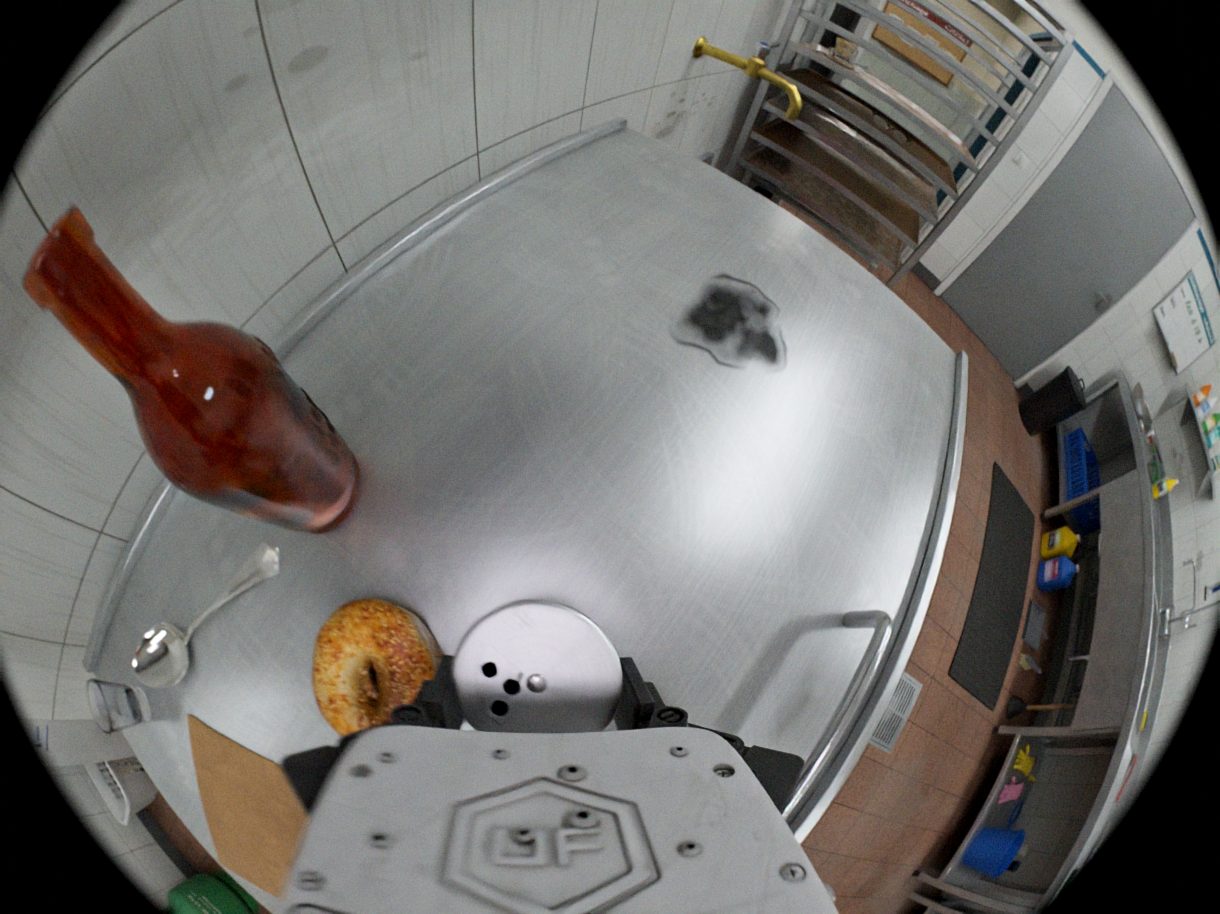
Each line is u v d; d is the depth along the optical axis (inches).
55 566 3.86
